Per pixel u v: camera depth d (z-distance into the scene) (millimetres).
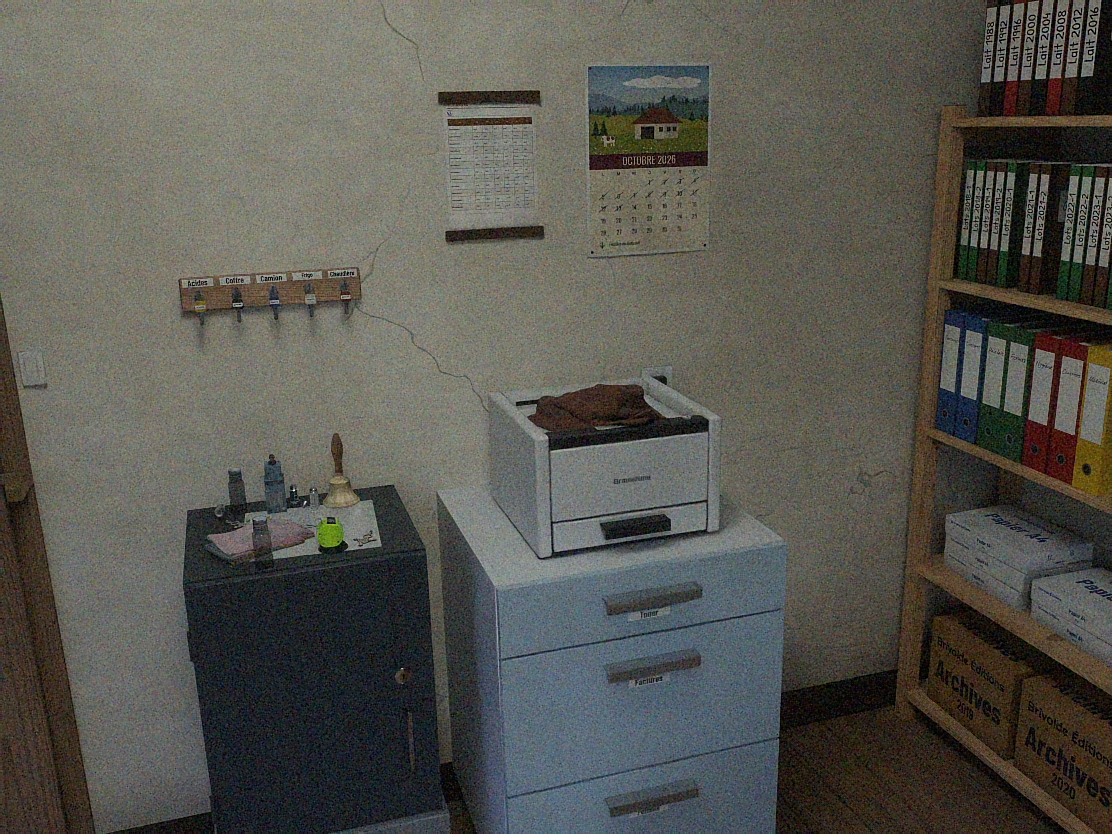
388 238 2275
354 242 2255
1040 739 2530
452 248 2326
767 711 2214
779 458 2747
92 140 2044
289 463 2337
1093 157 2572
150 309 2160
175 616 2347
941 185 2600
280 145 2156
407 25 2172
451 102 2232
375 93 2188
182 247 2148
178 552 2311
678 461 2089
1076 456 2295
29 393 2129
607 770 2123
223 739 2008
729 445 2688
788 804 2666
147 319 2163
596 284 2456
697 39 2377
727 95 2435
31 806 2295
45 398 2141
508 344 2426
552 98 2308
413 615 2066
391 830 2162
